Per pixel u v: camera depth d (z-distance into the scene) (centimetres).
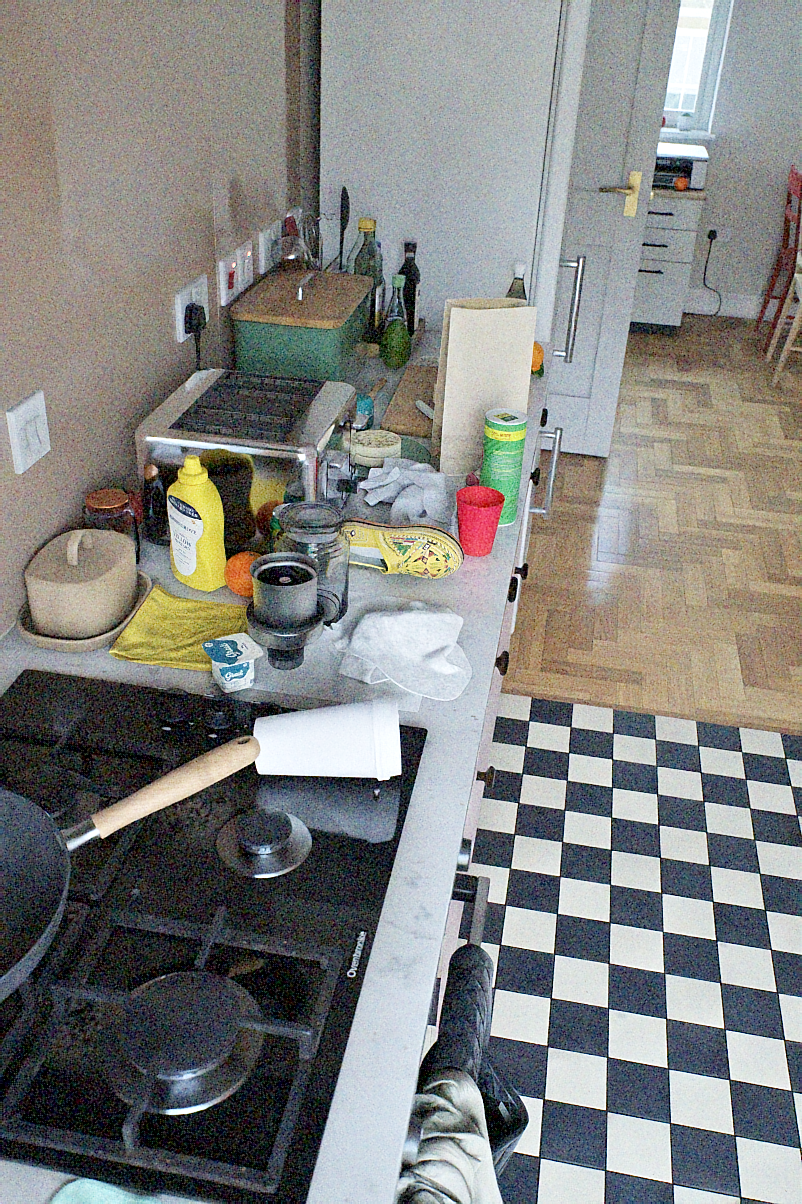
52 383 144.8
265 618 131.6
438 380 188.2
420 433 205.2
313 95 255.5
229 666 129.5
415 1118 91.9
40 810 95.5
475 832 229.6
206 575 150.7
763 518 391.0
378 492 179.0
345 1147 82.8
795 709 289.9
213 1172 78.8
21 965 81.7
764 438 458.6
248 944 97.4
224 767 97.6
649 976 210.7
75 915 98.8
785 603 338.7
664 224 547.0
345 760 113.9
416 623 141.8
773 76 555.4
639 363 537.3
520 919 221.6
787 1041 199.4
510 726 277.4
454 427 186.7
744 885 233.0
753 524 386.3
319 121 264.0
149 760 119.5
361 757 113.6
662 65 357.8
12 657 136.6
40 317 139.1
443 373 186.9
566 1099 187.1
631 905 226.4
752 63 554.1
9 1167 80.2
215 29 186.2
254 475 152.9
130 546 144.6
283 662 136.2
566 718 281.5
